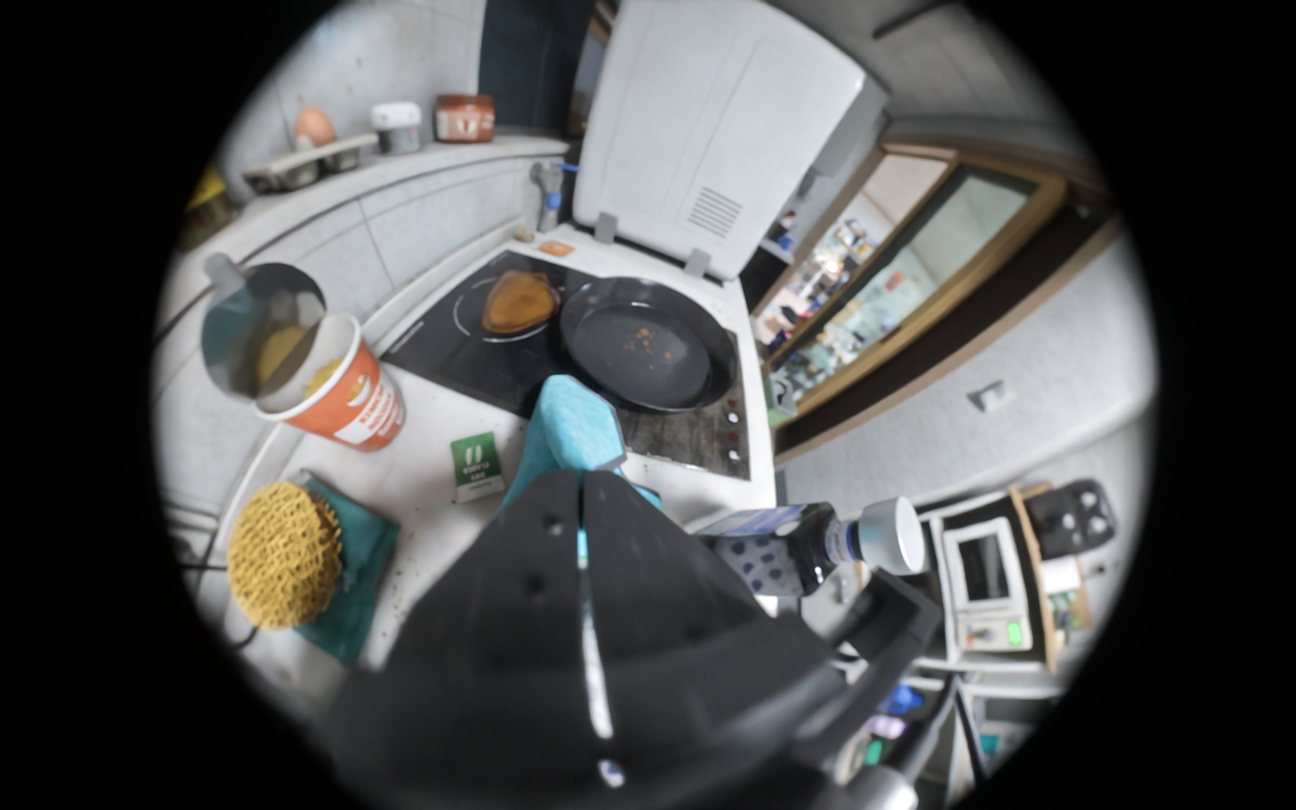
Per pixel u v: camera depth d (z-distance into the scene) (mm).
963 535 418
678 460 248
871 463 792
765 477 282
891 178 1438
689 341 358
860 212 2710
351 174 76
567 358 267
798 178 328
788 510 161
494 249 341
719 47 164
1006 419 320
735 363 302
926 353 737
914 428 645
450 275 270
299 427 65
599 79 228
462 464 167
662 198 417
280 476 74
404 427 161
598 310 324
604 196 424
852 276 1137
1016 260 304
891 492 661
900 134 648
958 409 488
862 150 953
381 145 98
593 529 55
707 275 596
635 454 240
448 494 154
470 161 194
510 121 287
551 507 61
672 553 50
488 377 218
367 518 103
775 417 1381
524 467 147
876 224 2752
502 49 144
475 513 156
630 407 239
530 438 184
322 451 109
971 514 540
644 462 239
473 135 185
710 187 383
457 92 150
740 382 357
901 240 824
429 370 194
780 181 342
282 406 62
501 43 132
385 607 84
